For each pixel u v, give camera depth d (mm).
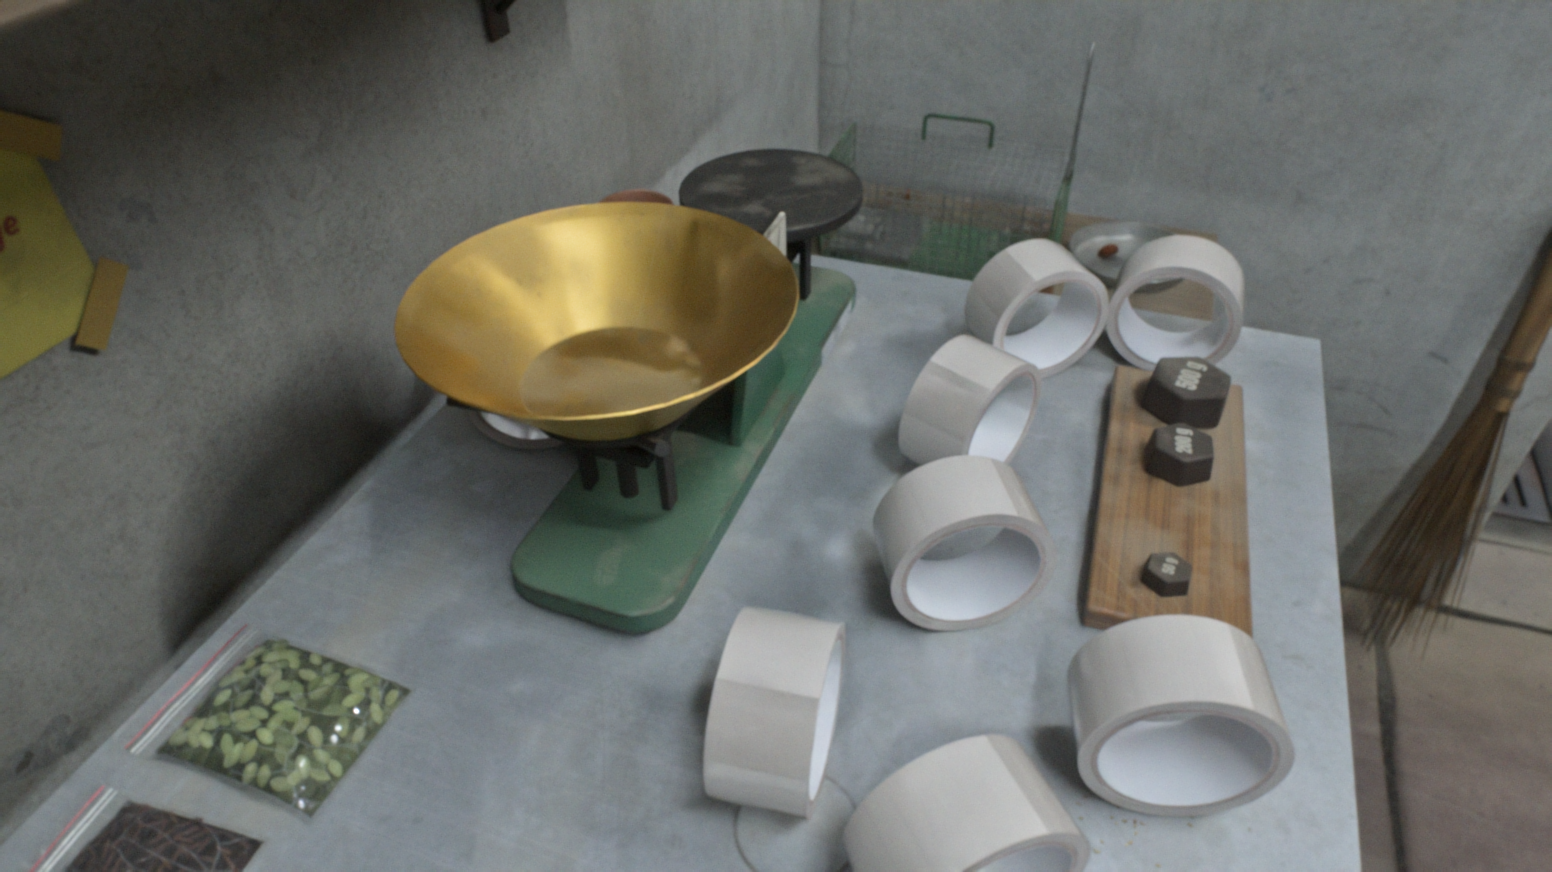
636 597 566
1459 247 1315
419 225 707
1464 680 1549
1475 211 1282
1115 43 1314
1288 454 691
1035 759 514
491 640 582
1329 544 625
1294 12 1220
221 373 572
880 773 510
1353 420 1518
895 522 549
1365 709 1513
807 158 765
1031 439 710
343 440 681
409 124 675
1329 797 494
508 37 757
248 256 572
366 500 678
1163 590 569
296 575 626
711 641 578
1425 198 1294
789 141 1421
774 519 654
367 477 713
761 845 482
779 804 451
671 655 571
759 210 701
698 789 506
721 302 565
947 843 387
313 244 617
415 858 481
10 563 479
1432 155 1261
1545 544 1765
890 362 786
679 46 1030
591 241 591
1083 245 1376
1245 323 1486
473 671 566
